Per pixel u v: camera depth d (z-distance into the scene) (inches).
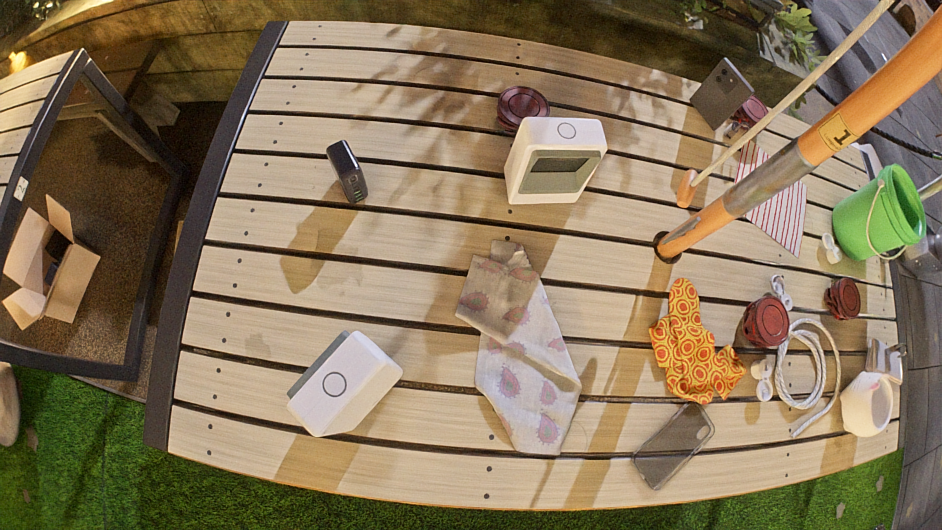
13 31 30.47
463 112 26.81
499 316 22.93
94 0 32.86
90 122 54.89
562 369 22.02
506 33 44.59
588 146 20.13
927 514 48.12
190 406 20.01
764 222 27.28
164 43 43.96
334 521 43.81
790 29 41.43
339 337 16.48
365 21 43.68
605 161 26.96
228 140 24.49
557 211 25.39
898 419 24.12
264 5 40.21
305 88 26.25
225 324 21.19
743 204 17.48
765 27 41.83
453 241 24.09
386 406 21.03
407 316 22.57
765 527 47.88
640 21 38.86
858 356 25.15
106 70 38.69
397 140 25.69
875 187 23.27
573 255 24.65
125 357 43.58
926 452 53.43
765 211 27.59
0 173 21.28
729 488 21.34
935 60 5.80
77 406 41.74
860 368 24.86
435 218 24.49
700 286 25.06
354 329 22.02
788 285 26.02
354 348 16.06
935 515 47.83
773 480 21.67
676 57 43.86
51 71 25.07
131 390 44.17
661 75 30.36
